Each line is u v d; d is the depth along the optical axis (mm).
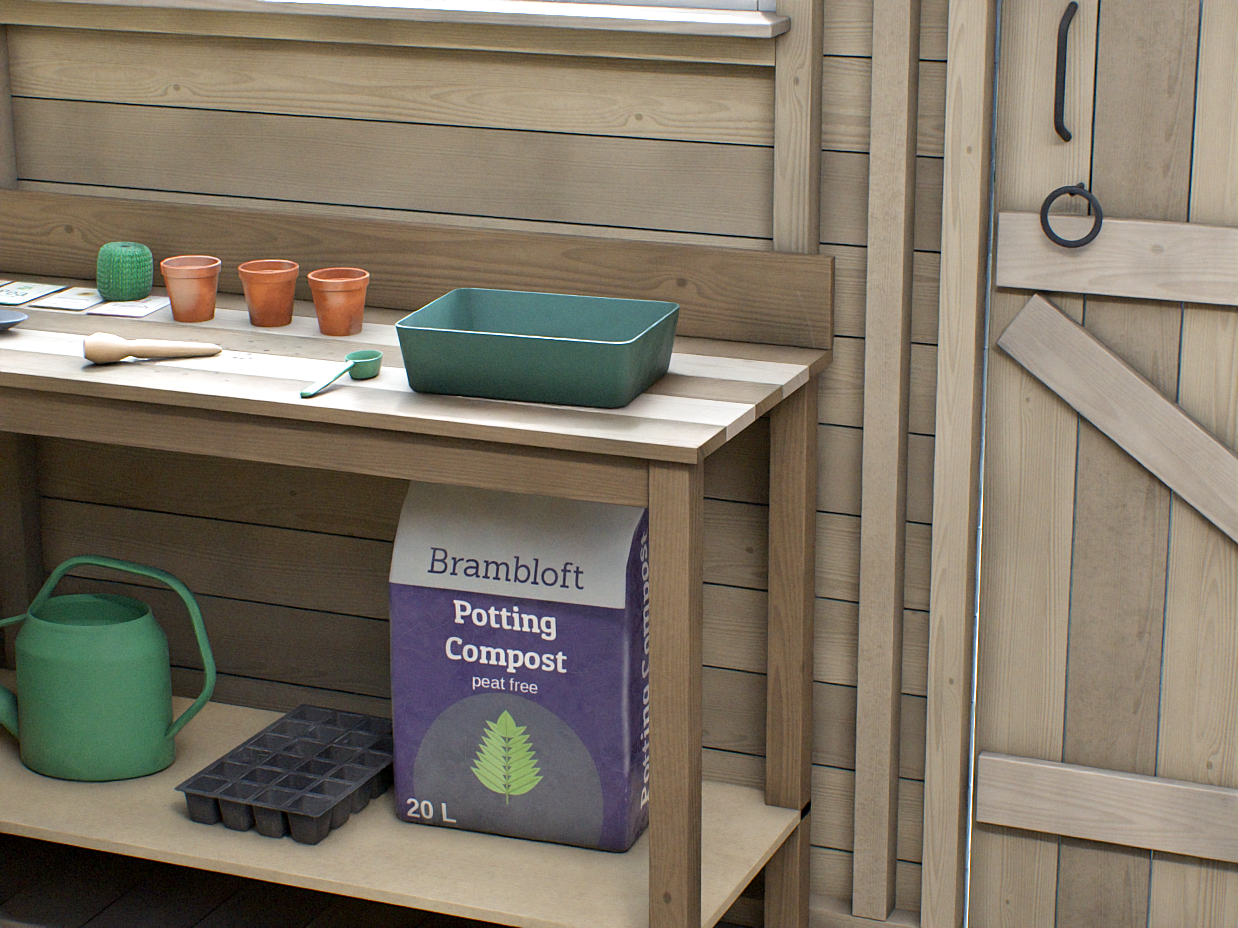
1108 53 3226
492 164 3581
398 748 3465
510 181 3577
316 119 3665
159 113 3758
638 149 3494
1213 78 3187
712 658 3652
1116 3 3207
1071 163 3279
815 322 3388
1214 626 3367
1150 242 3245
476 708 3411
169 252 3730
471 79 3559
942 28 3296
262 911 3740
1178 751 3429
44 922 3711
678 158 3476
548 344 3110
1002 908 3584
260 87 3685
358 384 3237
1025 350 3343
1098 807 3468
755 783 3678
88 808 3549
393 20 3527
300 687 3927
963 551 3417
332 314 3460
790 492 3417
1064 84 3205
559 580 3327
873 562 3469
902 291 3357
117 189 3818
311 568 3864
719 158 3454
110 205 3747
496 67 3541
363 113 3635
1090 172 3276
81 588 4032
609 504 3352
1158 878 3487
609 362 3094
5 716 3705
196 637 3609
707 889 3306
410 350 3172
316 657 3902
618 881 3329
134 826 3493
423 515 3404
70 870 3871
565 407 3132
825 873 3673
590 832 3405
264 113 3699
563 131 3528
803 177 3366
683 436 3012
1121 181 3261
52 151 3843
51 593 4056
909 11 3257
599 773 3376
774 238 3403
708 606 3633
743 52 3353
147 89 3755
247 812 3463
